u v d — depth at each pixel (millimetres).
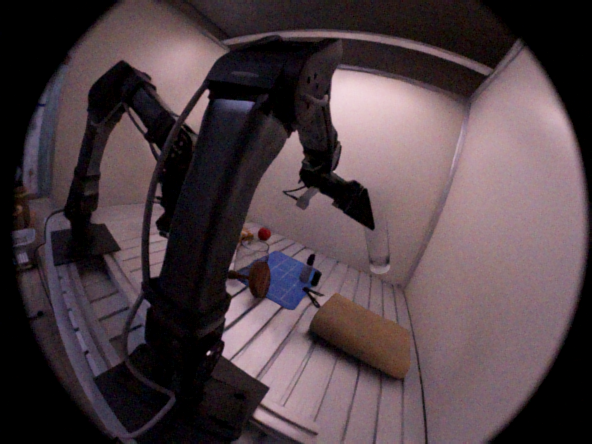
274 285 573
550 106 135
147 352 194
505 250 255
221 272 145
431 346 373
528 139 218
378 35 475
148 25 390
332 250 932
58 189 379
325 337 397
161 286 130
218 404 170
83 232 303
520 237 219
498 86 333
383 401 267
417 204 753
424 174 723
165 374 137
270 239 923
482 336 225
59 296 196
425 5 632
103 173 551
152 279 142
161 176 286
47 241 271
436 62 1031
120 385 131
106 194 594
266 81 106
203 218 122
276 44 160
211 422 143
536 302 139
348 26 1169
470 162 519
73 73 257
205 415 149
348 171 851
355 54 1269
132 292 289
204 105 886
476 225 398
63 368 369
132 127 594
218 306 150
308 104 141
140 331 257
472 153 513
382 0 751
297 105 123
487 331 219
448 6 539
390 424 216
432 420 203
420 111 680
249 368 288
